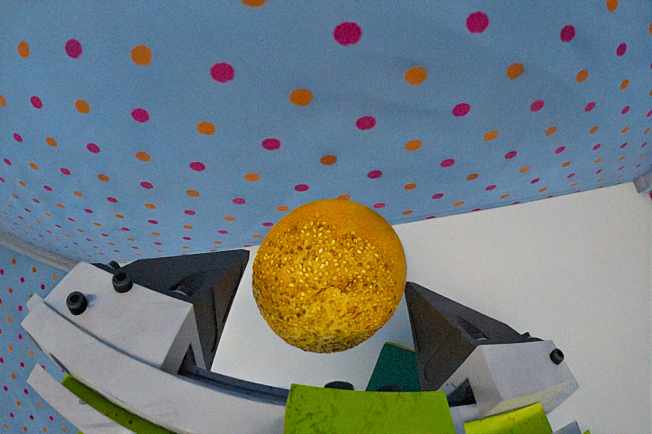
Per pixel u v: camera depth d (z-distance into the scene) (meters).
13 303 0.153
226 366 0.224
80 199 0.136
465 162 0.148
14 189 0.094
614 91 0.073
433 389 0.079
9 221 0.133
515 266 0.199
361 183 0.165
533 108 0.100
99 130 0.086
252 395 0.054
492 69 0.082
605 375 0.127
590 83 0.075
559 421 0.129
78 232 0.190
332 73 0.087
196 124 0.101
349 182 0.163
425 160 0.145
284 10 0.061
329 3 0.061
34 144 0.072
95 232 0.195
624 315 0.140
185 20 0.056
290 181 0.156
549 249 0.194
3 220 0.127
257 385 0.057
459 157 0.143
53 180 0.106
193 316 0.057
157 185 0.140
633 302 0.139
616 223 0.176
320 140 0.123
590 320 0.157
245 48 0.072
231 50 0.072
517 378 0.053
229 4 0.056
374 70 0.086
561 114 0.101
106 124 0.085
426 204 0.204
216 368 0.225
